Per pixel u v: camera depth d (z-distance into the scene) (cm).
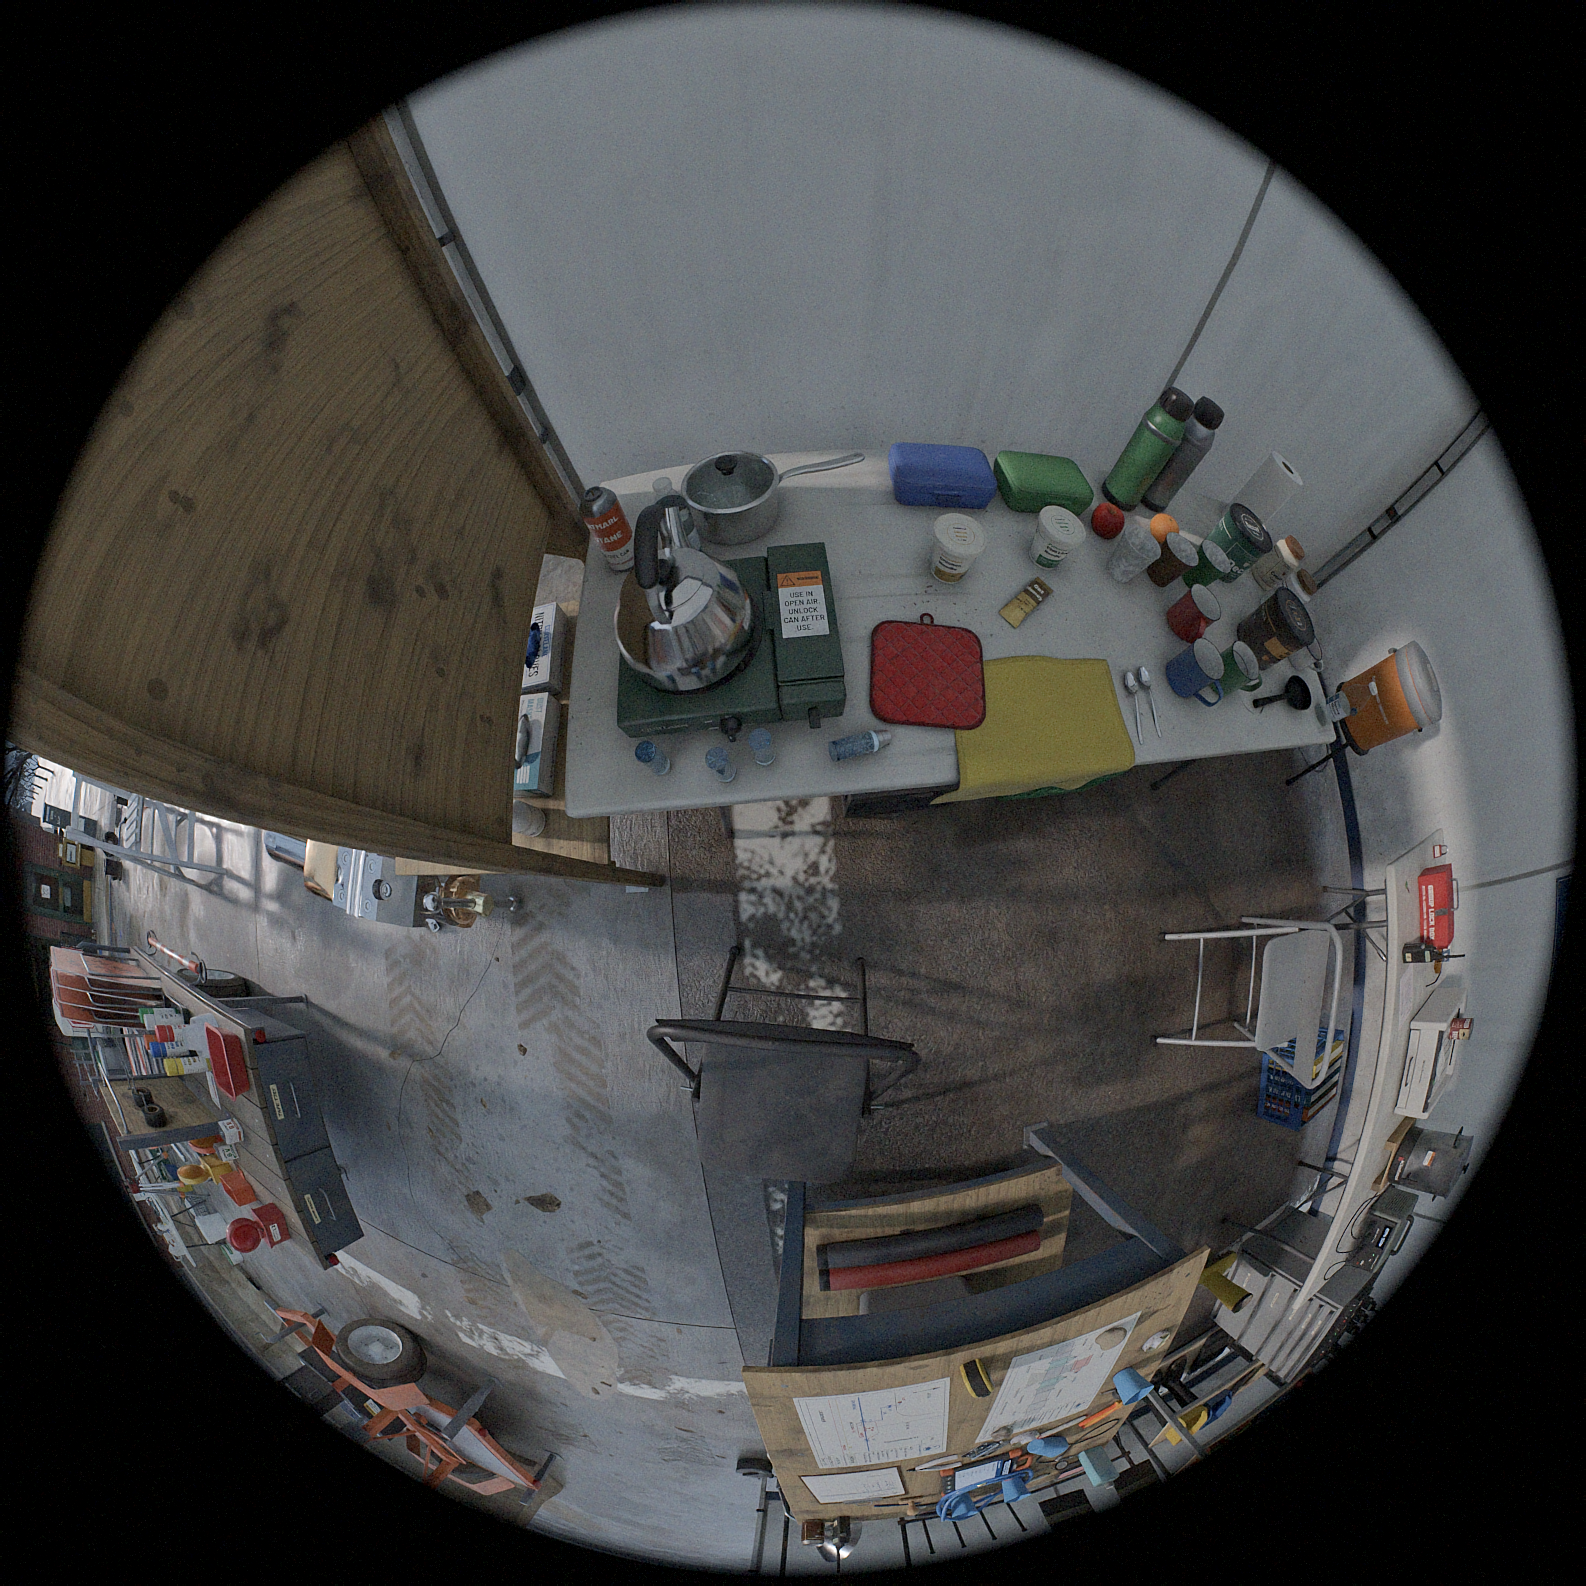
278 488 22.5
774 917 140.9
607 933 141.2
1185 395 53.0
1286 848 135.2
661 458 98.9
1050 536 71.9
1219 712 73.8
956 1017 131.6
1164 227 25.9
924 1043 130.3
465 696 62.2
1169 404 55.5
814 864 144.1
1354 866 116.0
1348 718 98.8
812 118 21.6
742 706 68.8
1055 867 140.5
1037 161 23.0
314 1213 61.5
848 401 86.9
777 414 89.9
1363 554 86.9
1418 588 60.5
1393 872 61.5
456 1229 111.3
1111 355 63.6
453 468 52.6
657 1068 131.0
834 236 46.7
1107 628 78.4
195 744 18.0
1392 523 63.4
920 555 82.7
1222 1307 67.9
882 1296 84.2
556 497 84.0
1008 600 80.0
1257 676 64.9
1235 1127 109.0
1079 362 68.1
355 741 39.6
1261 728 72.7
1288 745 72.1
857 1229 94.6
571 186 28.5
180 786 14.8
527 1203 117.3
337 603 35.2
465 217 26.2
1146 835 140.9
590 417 82.2
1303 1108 84.5
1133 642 77.6
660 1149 124.2
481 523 63.0
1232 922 131.0
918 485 79.4
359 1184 112.4
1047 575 81.3
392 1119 123.4
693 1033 63.5
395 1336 71.6
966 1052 128.8
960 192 34.2
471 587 62.4
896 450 80.7
